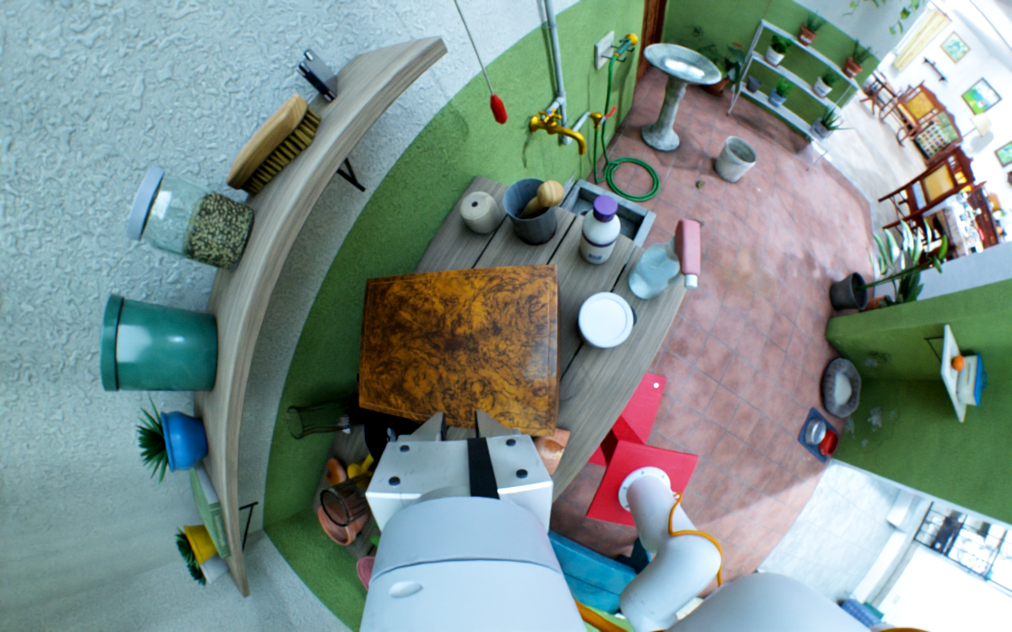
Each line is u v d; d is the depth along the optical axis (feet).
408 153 1.251
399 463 0.379
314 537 1.581
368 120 0.501
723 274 3.660
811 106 2.183
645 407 3.709
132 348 0.199
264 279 0.481
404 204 1.467
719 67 2.987
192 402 0.622
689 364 3.649
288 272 0.992
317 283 1.192
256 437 1.089
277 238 0.468
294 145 0.475
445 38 0.866
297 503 1.673
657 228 4.089
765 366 3.200
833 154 2.711
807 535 1.895
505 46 1.185
